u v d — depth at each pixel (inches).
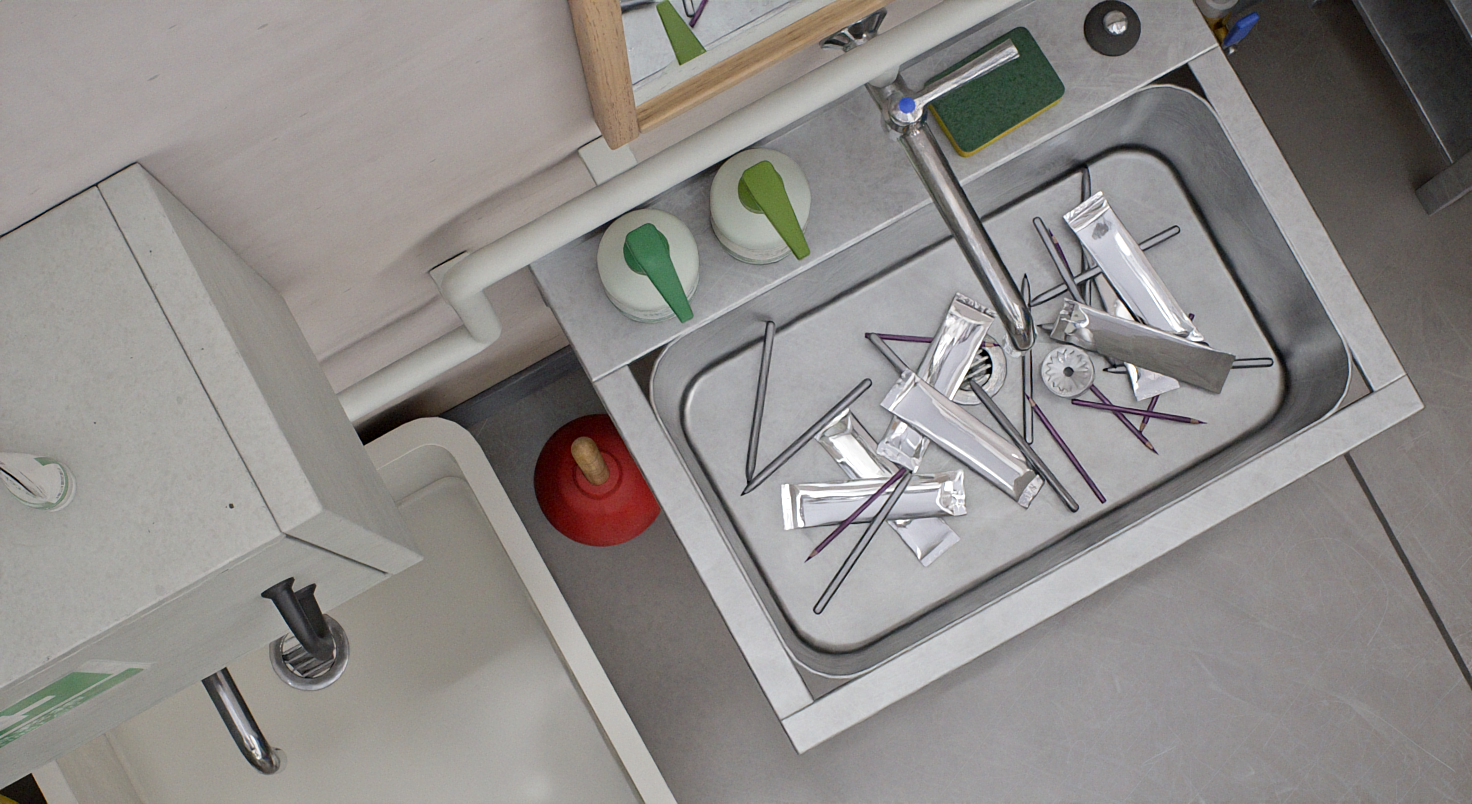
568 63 77.58
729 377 108.16
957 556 107.72
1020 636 132.67
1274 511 133.06
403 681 127.27
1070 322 107.05
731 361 108.17
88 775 120.34
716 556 100.58
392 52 67.41
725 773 132.25
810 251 101.30
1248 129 101.60
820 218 101.38
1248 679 132.54
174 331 64.38
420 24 66.39
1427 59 127.33
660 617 132.73
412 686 127.25
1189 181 107.71
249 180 71.68
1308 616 132.74
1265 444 102.08
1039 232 107.09
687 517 100.67
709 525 100.65
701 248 101.30
